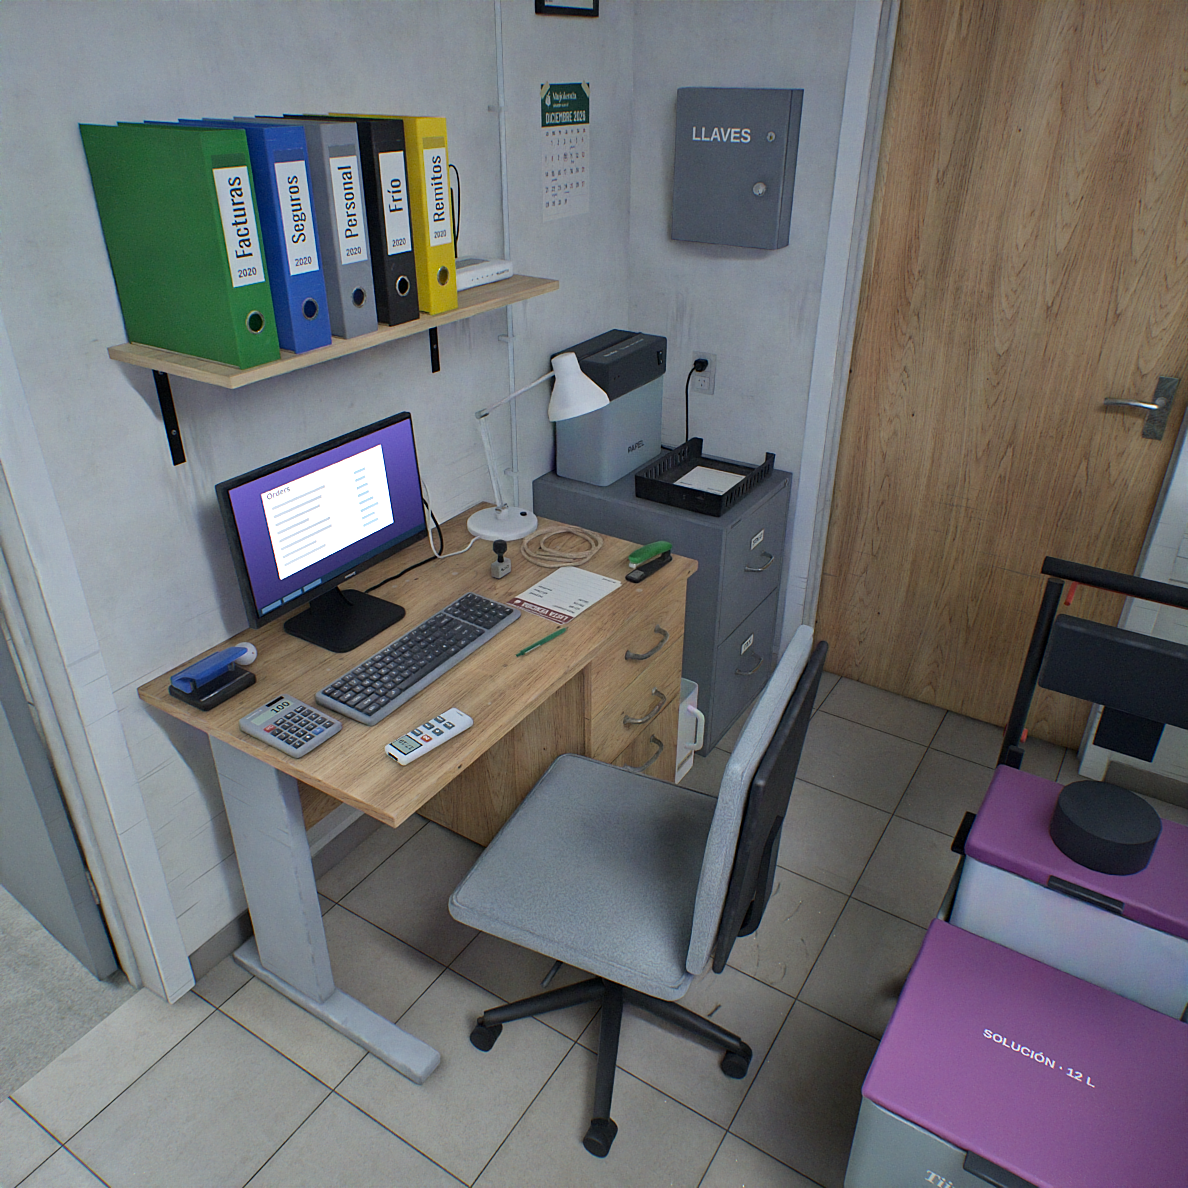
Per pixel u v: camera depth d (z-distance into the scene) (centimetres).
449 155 204.3
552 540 226.1
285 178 138.6
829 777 263.4
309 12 166.7
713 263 263.0
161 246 139.4
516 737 211.9
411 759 153.9
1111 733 161.5
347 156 146.9
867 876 231.5
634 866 170.9
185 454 168.7
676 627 222.1
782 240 245.7
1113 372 229.3
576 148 241.2
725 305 266.1
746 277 259.6
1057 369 235.5
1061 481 245.6
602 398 202.4
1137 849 139.4
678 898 164.4
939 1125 124.5
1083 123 212.8
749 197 241.3
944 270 240.2
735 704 280.6
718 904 141.9
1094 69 208.0
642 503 250.2
